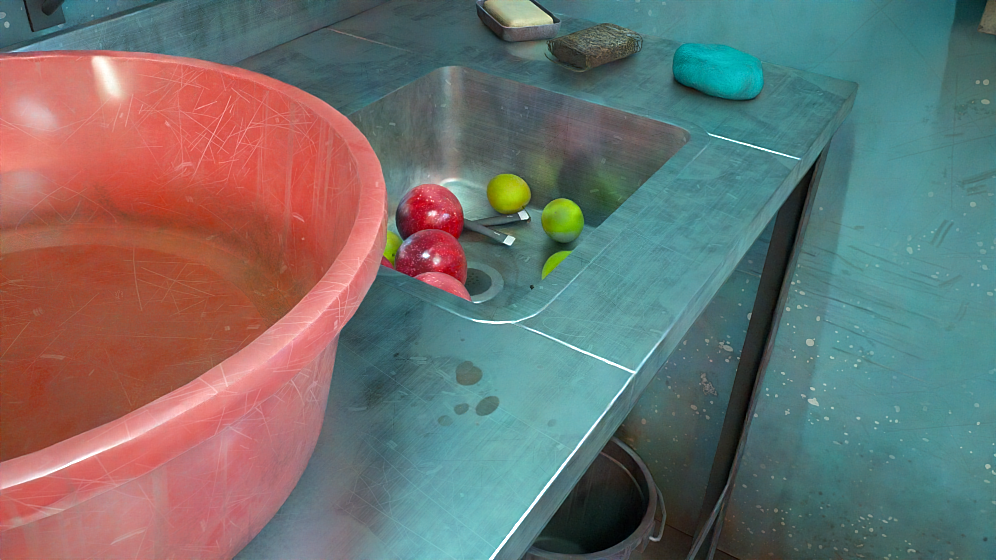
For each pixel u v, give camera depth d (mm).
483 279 809
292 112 490
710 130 801
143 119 540
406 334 543
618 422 525
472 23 1016
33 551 296
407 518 427
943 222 967
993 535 1118
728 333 1192
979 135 906
